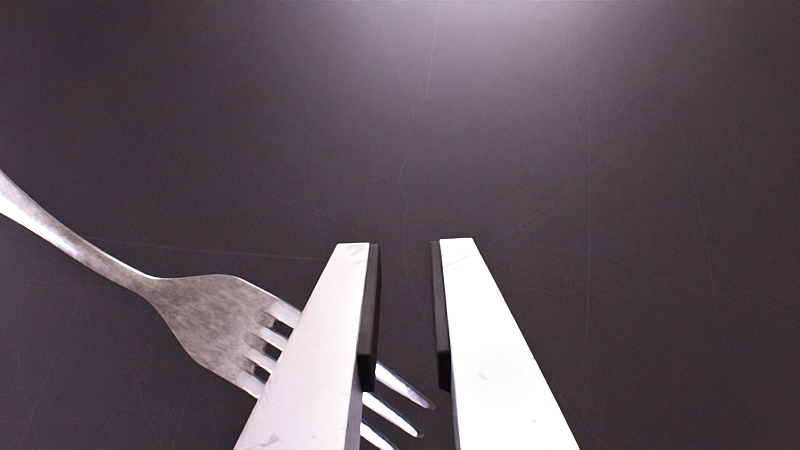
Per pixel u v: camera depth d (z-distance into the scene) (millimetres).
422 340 200
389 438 181
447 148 247
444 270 97
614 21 301
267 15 301
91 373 190
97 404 183
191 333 120
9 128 259
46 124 260
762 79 280
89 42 295
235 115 259
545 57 281
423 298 209
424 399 87
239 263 216
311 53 282
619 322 203
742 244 221
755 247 220
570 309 206
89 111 263
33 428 176
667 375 191
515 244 221
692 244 221
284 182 237
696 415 182
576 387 189
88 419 180
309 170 241
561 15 302
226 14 303
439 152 246
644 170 242
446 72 274
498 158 244
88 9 315
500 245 221
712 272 213
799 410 179
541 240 222
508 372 73
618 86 271
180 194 234
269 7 305
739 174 241
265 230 224
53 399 183
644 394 187
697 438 177
